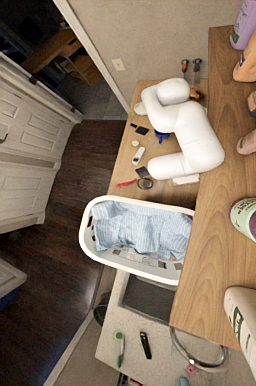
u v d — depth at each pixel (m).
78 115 2.333
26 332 1.592
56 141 2.148
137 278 0.968
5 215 1.529
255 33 0.321
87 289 1.578
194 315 0.308
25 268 1.906
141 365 0.598
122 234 0.677
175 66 0.886
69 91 2.786
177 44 0.718
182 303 0.325
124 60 0.905
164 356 0.589
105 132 2.215
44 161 1.992
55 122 2.061
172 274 0.481
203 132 0.279
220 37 0.552
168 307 0.739
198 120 0.289
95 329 1.252
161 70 0.946
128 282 0.788
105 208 0.590
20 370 1.438
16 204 1.654
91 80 2.608
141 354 0.618
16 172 1.615
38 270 1.839
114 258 0.557
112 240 0.655
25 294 1.776
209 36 0.571
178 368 0.555
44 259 1.867
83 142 2.280
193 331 0.296
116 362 0.632
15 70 1.277
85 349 1.050
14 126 1.510
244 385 0.368
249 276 0.305
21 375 1.413
